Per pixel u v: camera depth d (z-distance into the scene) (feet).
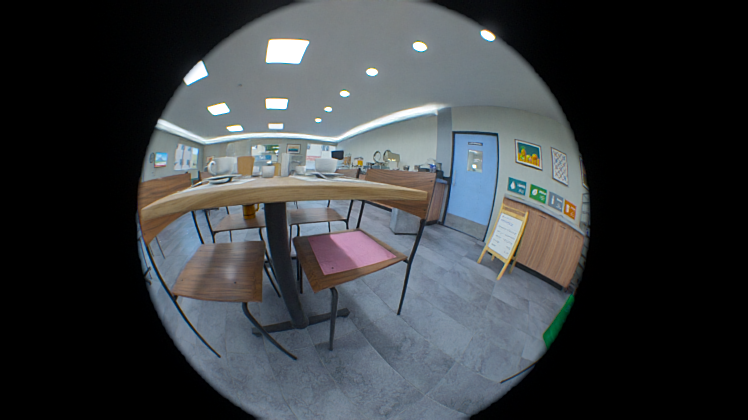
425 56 2.769
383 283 3.411
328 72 4.920
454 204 8.359
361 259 1.845
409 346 1.659
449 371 0.939
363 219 8.711
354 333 1.951
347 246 2.158
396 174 2.305
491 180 5.888
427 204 1.752
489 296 2.486
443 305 2.566
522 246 3.256
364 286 3.255
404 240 6.197
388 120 12.237
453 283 3.320
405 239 6.314
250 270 1.214
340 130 17.114
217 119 5.922
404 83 5.622
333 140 22.073
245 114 7.758
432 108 7.883
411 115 9.852
